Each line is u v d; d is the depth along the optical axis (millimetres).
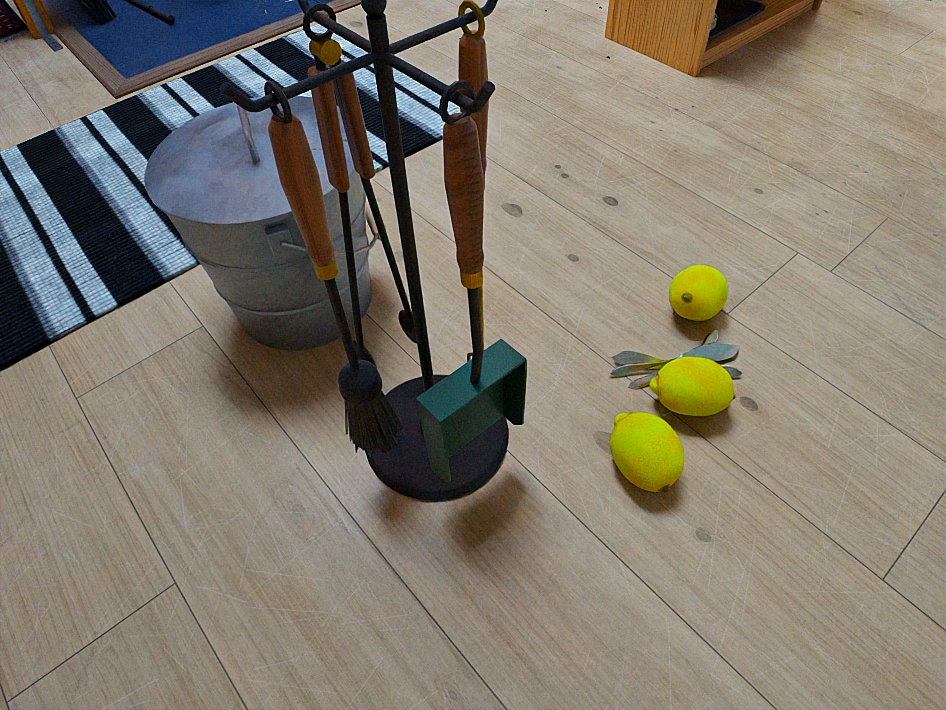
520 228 992
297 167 386
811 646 599
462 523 691
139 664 606
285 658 608
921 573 637
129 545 684
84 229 1023
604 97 1230
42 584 658
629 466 676
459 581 651
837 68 1288
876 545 658
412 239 508
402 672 598
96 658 610
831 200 1017
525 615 628
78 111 1271
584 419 770
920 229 968
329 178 523
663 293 897
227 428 777
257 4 1542
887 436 740
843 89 1234
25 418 794
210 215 641
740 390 789
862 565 646
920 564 643
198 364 841
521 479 722
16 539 691
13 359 849
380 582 653
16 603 645
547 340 849
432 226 1002
